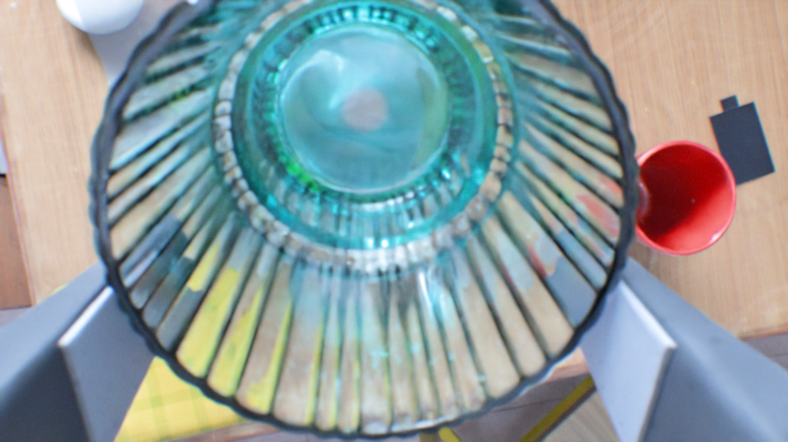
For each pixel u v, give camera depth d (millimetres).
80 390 79
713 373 71
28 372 69
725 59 496
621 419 92
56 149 461
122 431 462
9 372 67
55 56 459
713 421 69
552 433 686
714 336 78
